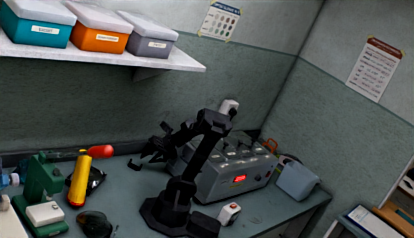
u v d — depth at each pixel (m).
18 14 0.890
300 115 2.303
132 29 1.143
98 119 1.499
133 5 1.319
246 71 2.016
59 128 1.389
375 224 1.865
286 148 2.370
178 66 1.314
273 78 2.247
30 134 1.313
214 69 1.825
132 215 1.364
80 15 1.051
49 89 1.271
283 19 1.987
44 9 0.931
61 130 1.400
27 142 1.321
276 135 2.412
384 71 1.972
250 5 1.745
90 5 1.156
